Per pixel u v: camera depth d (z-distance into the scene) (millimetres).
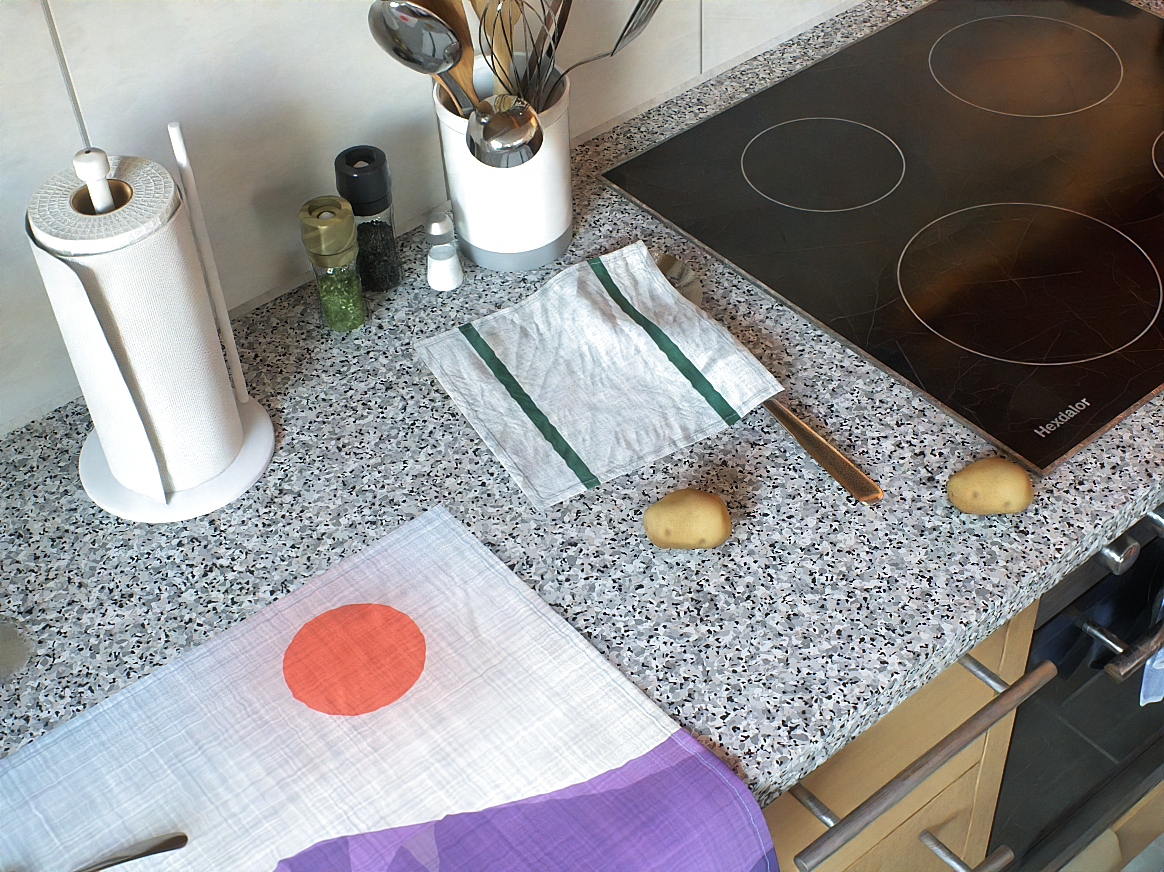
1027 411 1265
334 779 1062
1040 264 1389
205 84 1267
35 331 1286
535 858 1010
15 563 1211
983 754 1373
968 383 1290
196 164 1300
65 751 1088
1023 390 1281
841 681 1098
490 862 1012
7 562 1212
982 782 1406
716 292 1392
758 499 1220
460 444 1277
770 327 1357
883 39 1653
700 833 1022
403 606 1162
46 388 1320
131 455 1216
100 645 1152
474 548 1198
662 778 1045
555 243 1421
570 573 1178
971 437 1255
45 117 1196
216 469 1248
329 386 1332
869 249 1415
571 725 1082
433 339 1365
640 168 1516
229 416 1242
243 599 1176
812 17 1686
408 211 1470
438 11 1232
